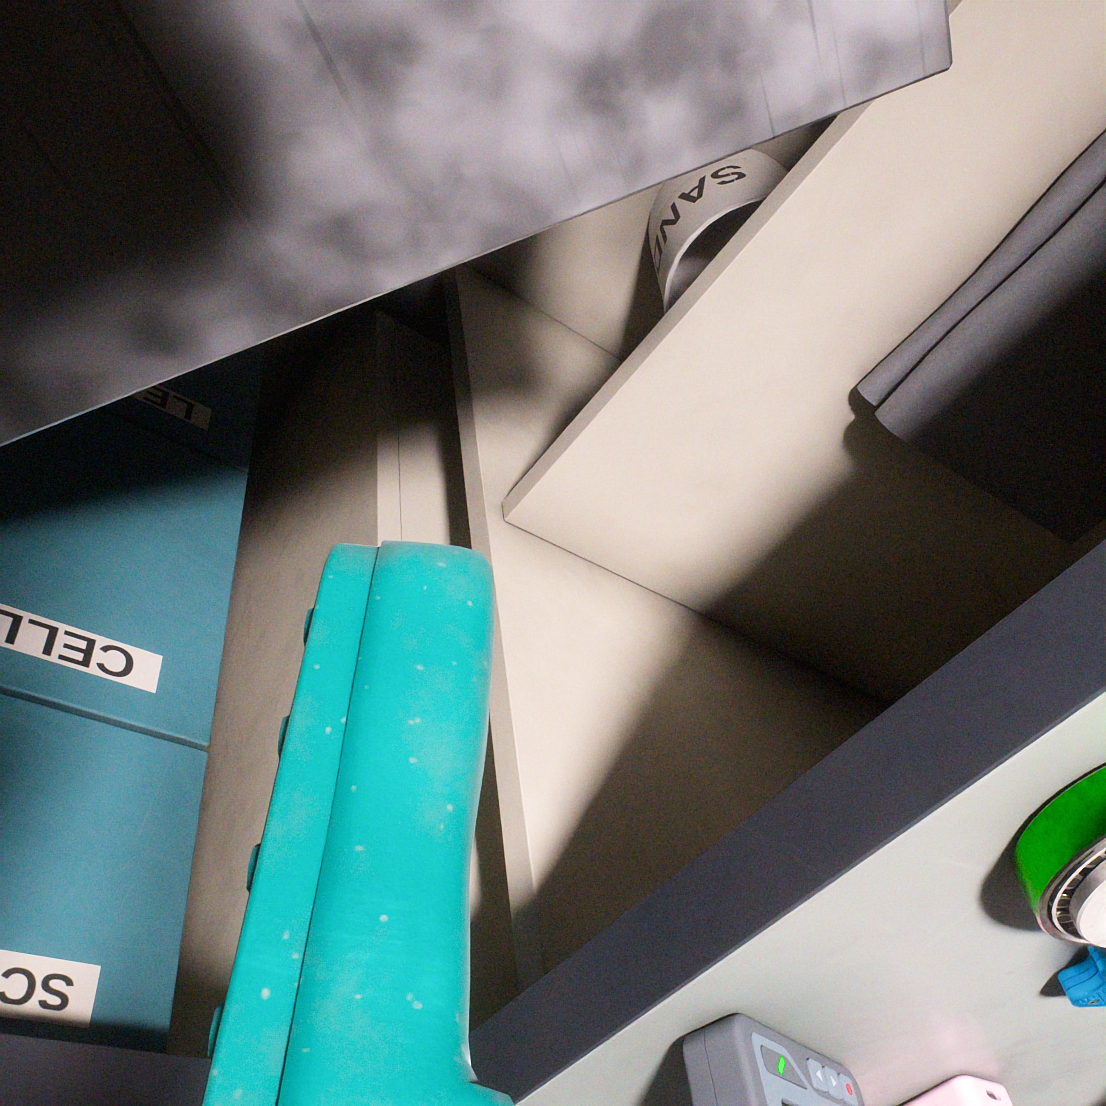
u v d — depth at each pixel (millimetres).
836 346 580
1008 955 307
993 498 681
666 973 290
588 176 290
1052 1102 409
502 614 558
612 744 542
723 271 538
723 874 288
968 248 552
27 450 509
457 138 277
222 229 283
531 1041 323
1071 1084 398
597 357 921
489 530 607
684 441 606
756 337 567
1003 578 737
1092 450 597
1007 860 267
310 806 55
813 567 696
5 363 298
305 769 57
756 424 607
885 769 259
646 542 655
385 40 258
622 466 611
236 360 676
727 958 278
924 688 259
